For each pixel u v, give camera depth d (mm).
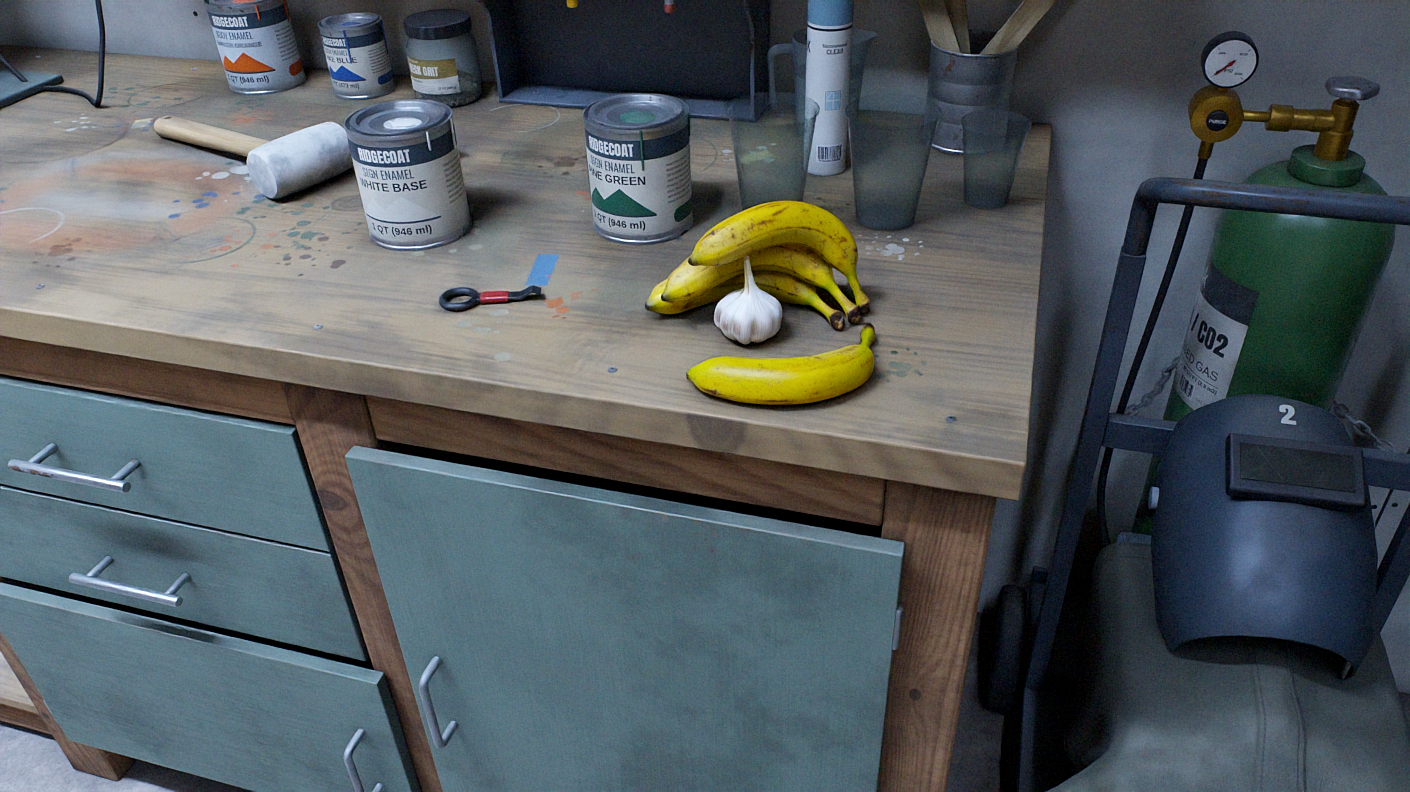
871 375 872
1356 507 1013
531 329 947
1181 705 1057
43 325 1004
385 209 1056
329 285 1025
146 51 1671
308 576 1148
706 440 848
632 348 916
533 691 1119
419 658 1145
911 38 1323
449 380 892
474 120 1390
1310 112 1101
